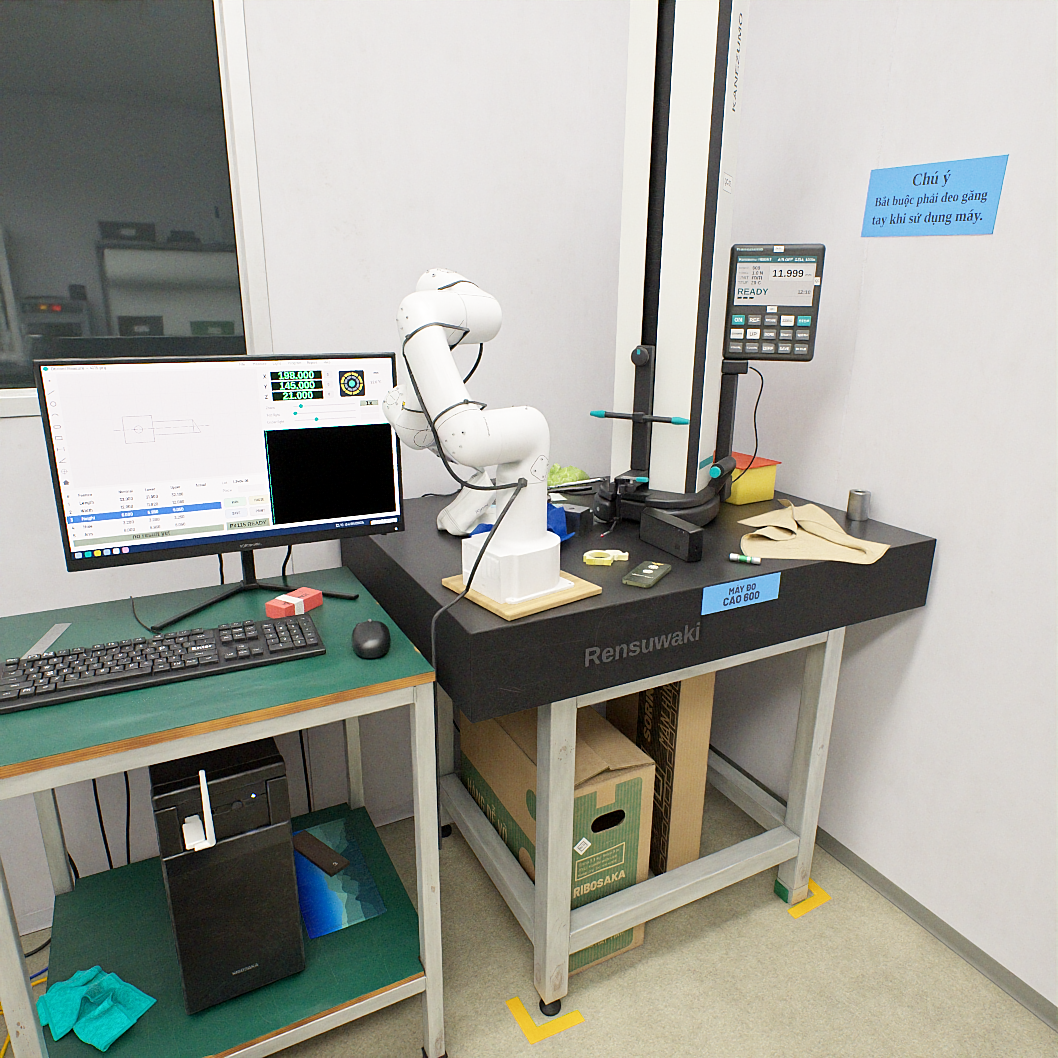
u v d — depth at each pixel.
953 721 1.571
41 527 1.462
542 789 1.334
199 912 1.151
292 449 1.333
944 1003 1.510
